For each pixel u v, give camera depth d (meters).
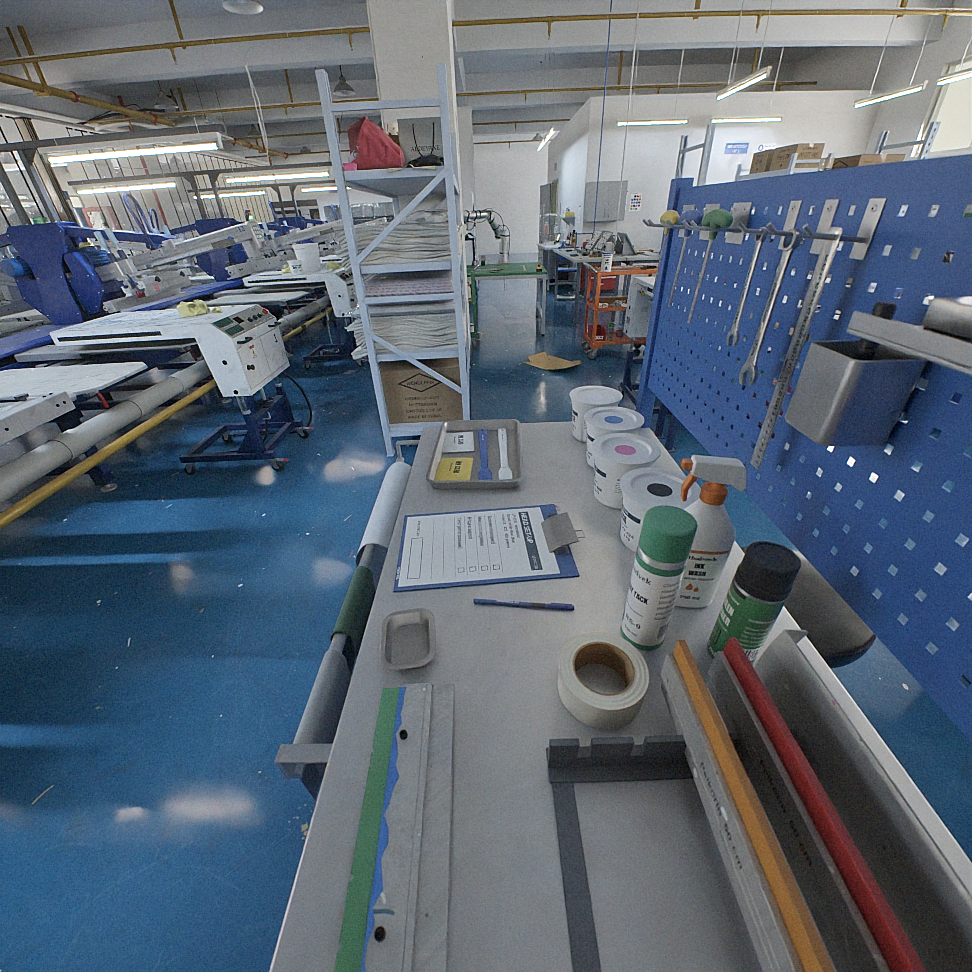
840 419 0.445
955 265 0.387
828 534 0.559
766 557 0.515
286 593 1.921
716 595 0.721
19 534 2.378
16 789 1.260
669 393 1.055
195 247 2.960
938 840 0.427
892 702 1.386
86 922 1.004
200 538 2.285
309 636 1.716
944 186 0.392
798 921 0.299
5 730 1.417
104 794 1.246
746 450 0.739
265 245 3.005
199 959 0.949
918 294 0.424
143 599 1.920
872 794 0.379
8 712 1.473
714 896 0.402
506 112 12.340
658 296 1.075
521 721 0.556
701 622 0.676
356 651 0.842
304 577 2.004
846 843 0.332
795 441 0.616
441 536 0.879
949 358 0.282
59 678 1.585
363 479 2.738
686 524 0.522
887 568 0.473
